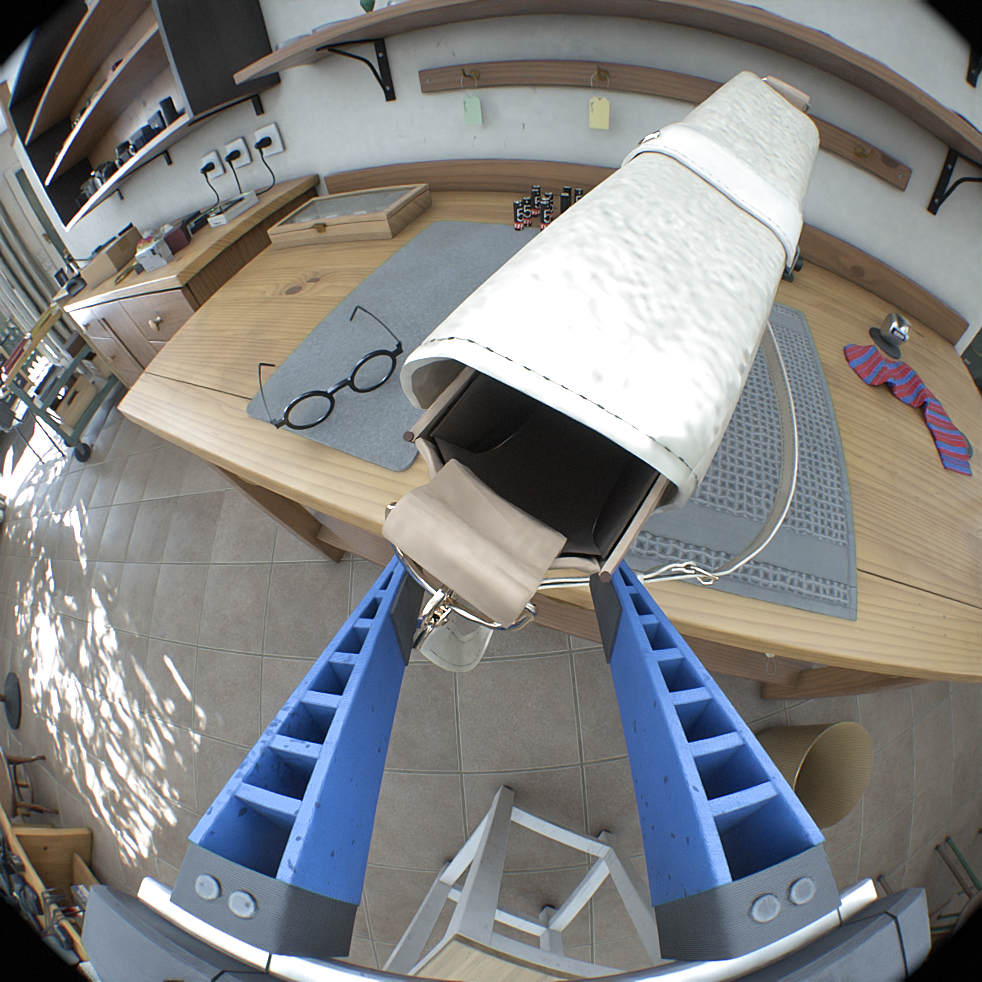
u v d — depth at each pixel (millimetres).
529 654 940
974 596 180
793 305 405
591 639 790
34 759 536
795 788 596
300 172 679
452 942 173
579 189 499
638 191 71
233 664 950
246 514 1216
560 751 805
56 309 1039
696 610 239
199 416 382
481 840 463
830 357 352
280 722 52
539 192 520
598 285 62
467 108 460
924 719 578
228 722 854
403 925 541
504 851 410
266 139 571
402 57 403
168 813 651
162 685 899
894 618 201
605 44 317
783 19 105
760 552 249
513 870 641
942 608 189
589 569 63
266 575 1097
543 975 144
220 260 577
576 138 494
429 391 79
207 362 437
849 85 177
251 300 508
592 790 742
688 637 764
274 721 52
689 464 58
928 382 328
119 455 1479
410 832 708
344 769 50
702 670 61
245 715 869
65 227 624
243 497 1254
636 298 63
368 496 305
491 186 616
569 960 172
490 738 836
